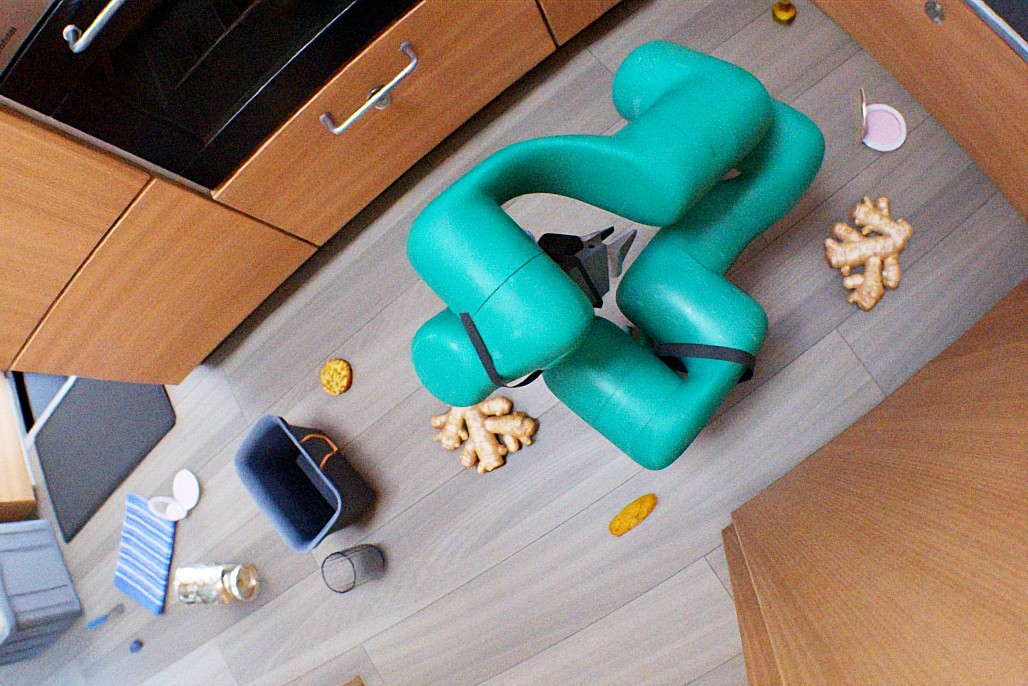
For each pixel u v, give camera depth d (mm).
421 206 992
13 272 599
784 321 771
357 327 1005
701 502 780
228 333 1008
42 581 1154
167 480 1131
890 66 732
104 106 516
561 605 827
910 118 731
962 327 680
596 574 816
